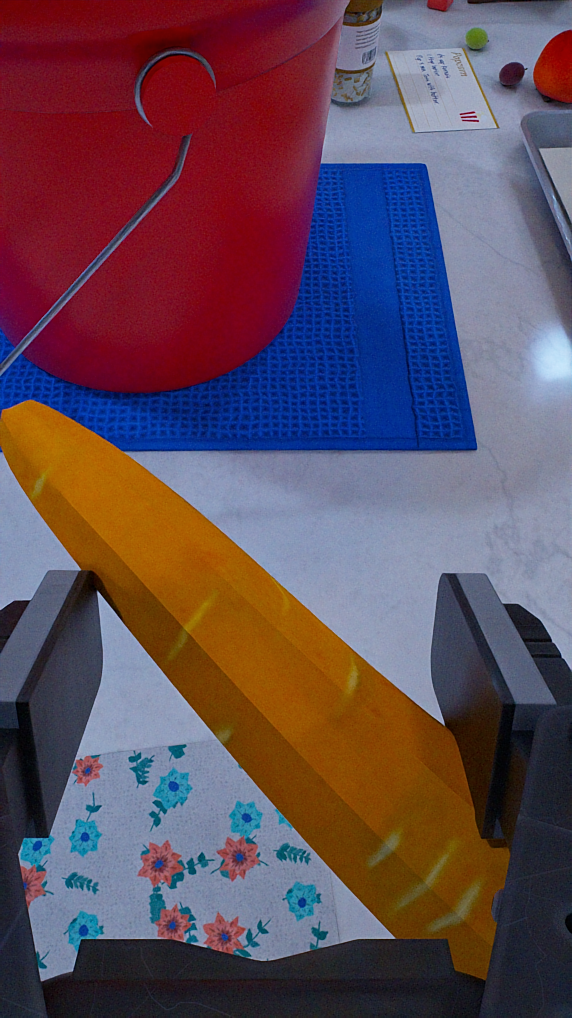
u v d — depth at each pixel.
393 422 0.488
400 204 0.599
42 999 0.053
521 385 0.509
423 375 0.509
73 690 0.113
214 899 0.348
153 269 0.395
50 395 0.494
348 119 0.660
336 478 0.468
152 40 0.278
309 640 0.117
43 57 0.282
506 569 0.438
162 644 0.120
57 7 0.257
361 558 0.440
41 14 0.259
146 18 0.266
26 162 0.336
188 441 0.477
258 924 0.343
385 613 0.423
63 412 0.487
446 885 0.103
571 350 0.526
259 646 0.115
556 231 0.590
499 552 0.444
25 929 0.058
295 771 0.111
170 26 0.272
